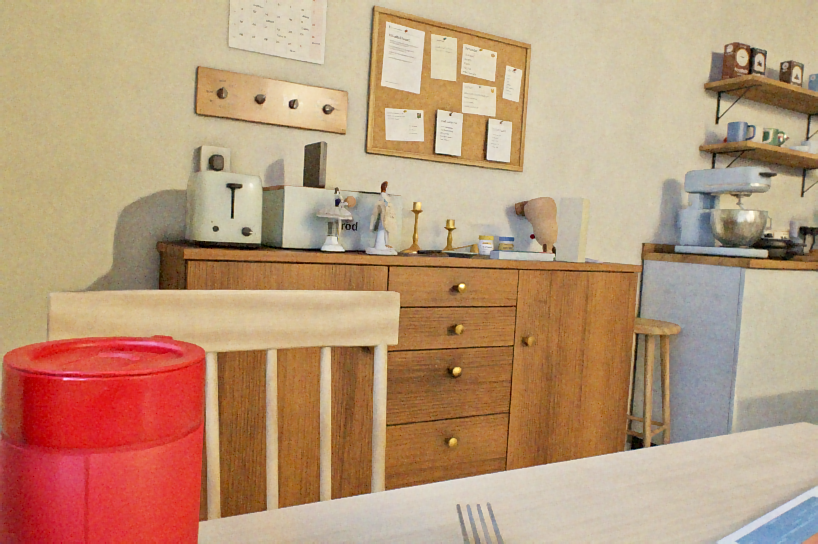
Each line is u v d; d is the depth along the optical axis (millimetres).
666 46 2766
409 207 2211
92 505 252
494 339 1893
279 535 375
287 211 1719
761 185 2450
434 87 2211
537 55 2430
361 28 2074
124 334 662
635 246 2768
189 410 279
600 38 2578
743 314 2388
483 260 1841
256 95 1910
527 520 414
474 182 2334
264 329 747
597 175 2627
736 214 2469
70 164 1701
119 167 1759
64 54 1675
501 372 1915
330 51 2029
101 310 645
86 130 1713
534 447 2002
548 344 1997
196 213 1543
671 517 431
